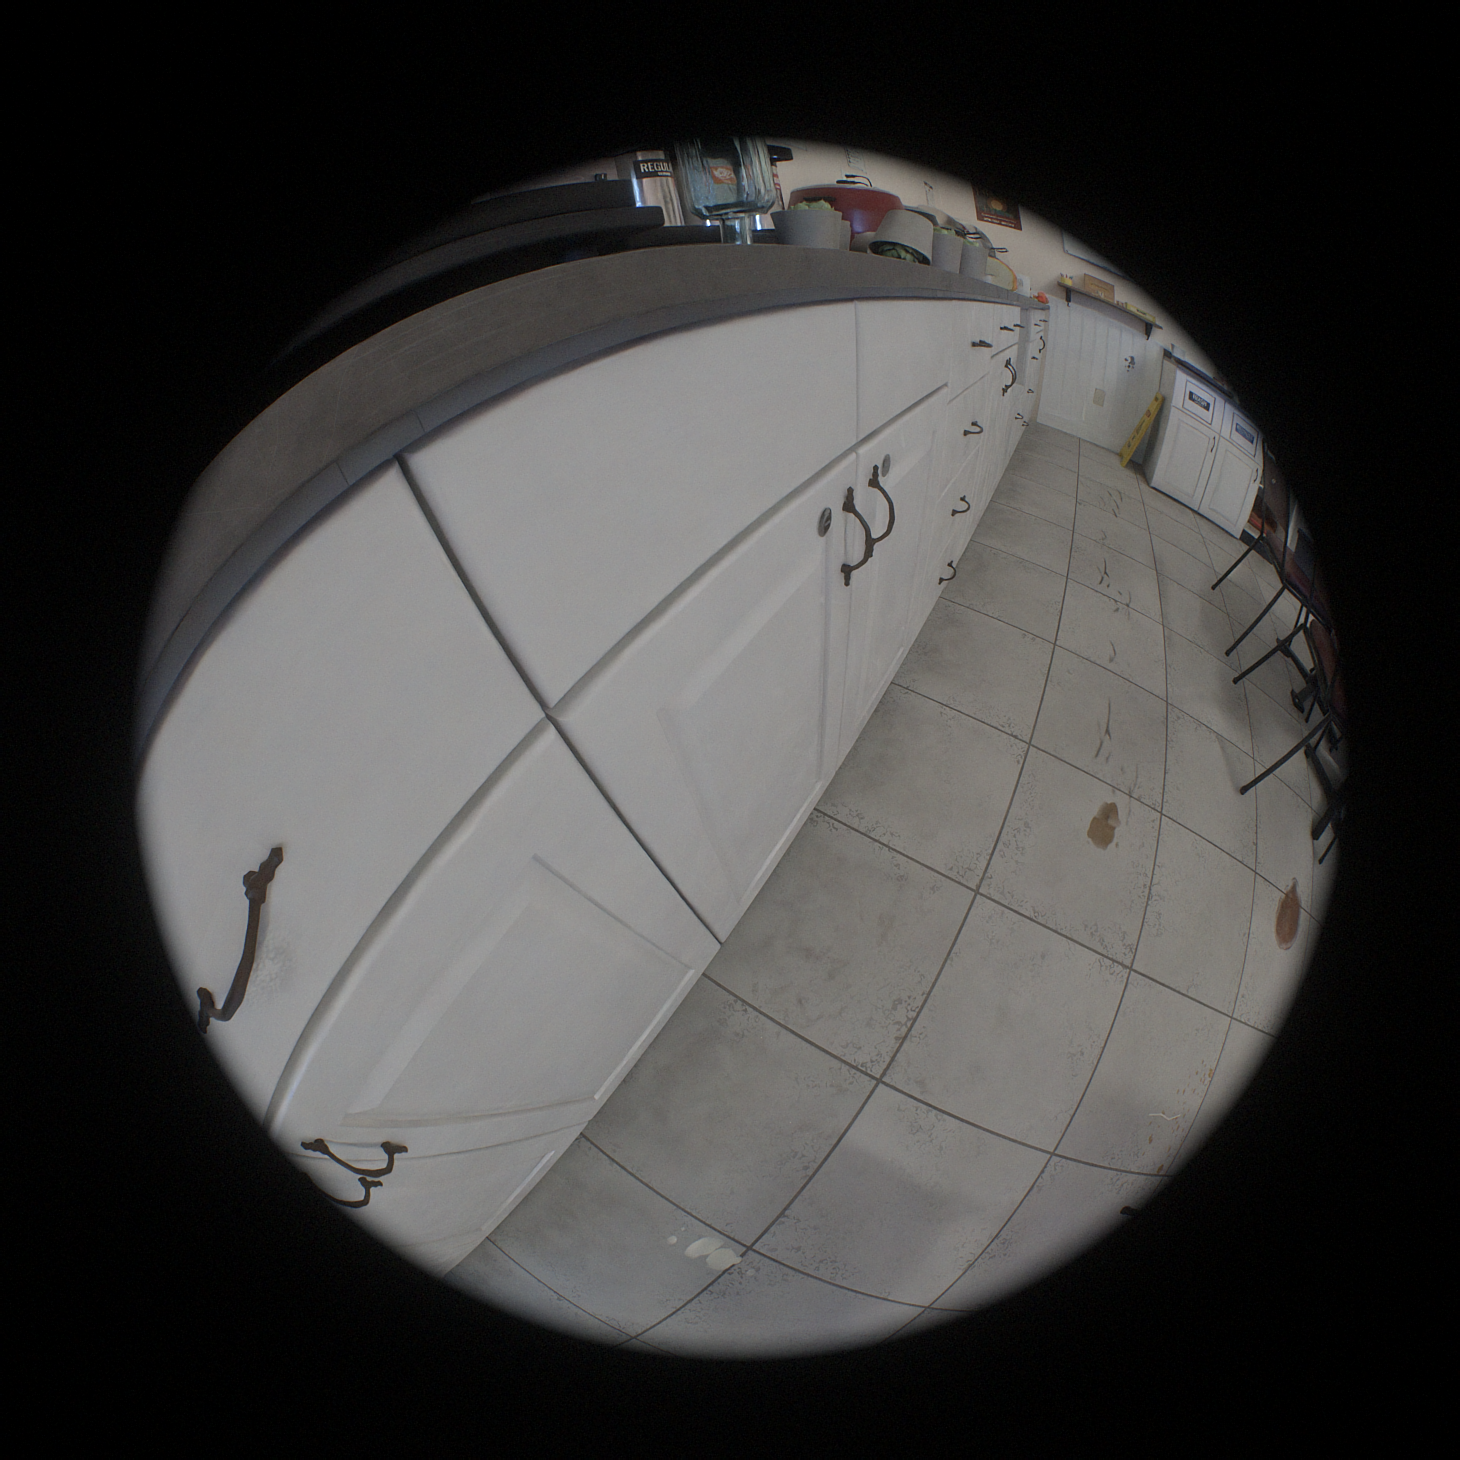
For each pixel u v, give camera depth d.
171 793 0.071
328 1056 0.154
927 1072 0.656
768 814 0.630
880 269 0.221
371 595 0.127
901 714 1.079
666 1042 0.743
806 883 0.886
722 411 0.229
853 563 0.513
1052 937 0.746
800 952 0.813
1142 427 1.654
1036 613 1.227
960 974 0.744
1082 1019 0.642
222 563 0.059
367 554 0.119
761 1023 0.748
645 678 0.287
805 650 0.493
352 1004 0.168
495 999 0.279
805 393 0.283
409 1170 0.229
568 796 0.270
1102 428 1.995
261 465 0.057
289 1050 0.128
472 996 0.256
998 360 0.796
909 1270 0.422
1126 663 1.086
